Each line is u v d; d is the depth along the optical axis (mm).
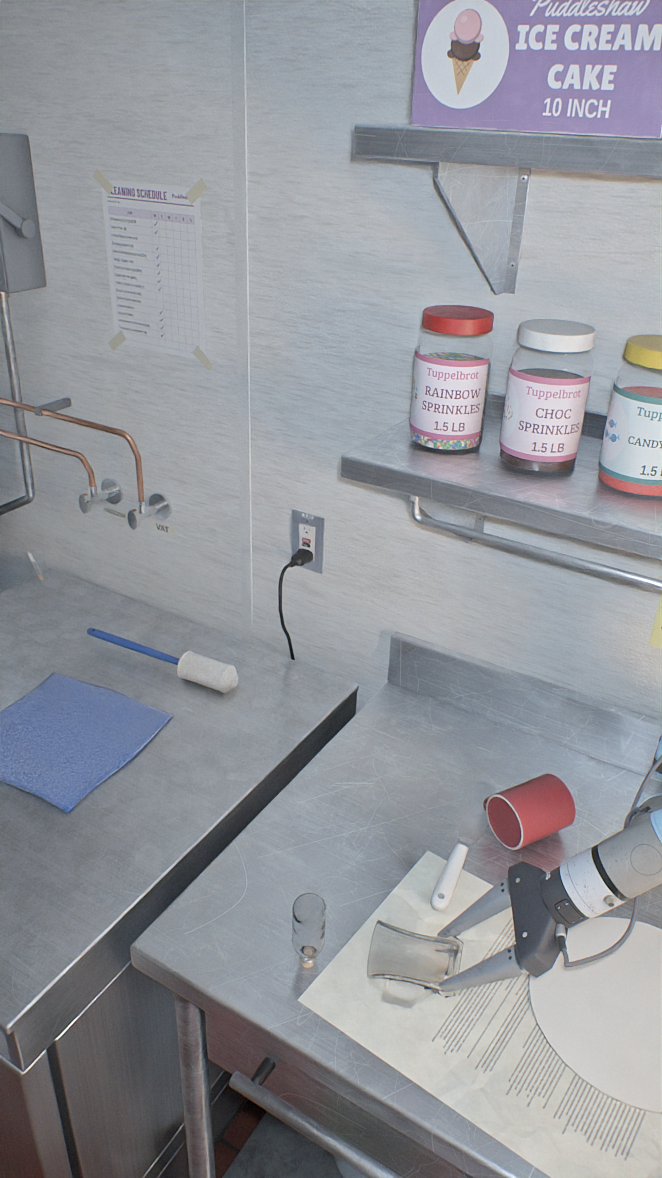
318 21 1203
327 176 1288
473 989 1045
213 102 1336
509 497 1034
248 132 1325
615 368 1183
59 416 1684
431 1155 955
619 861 899
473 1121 909
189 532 1743
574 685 1419
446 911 1144
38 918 1114
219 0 1265
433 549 1455
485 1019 1011
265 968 1061
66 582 1874
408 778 1367
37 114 1520
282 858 1215
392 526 1480
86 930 1100
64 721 1456
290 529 1601
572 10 801
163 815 1280
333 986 1042
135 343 1614
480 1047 981
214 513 1685
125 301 1586
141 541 1828
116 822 1264
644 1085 945
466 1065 962
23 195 1570
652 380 1165
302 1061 978
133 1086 1283
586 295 1165
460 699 1521
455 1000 1031
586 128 833
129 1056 1247
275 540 1631
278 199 1344
